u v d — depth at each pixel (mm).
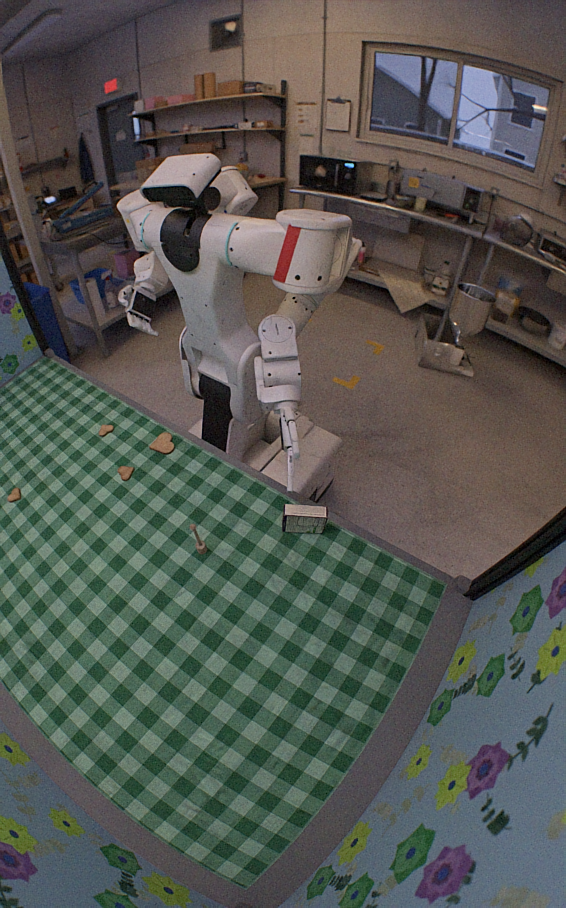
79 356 2358
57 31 1489
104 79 2588
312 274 544
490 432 1868
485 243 2256
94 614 602
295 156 2602
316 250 513
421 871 162
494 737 267
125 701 501
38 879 136
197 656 562
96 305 2122
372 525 1511
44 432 907
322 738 467
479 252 2342
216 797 398
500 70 1148
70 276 3452
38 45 1666
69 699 490
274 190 2989
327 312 2685
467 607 602
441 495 1601
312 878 280
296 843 339
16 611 588
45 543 693
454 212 2202
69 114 3149
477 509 1543
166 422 925
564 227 1726
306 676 540
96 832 310
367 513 1550
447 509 1550
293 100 2157
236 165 2754
